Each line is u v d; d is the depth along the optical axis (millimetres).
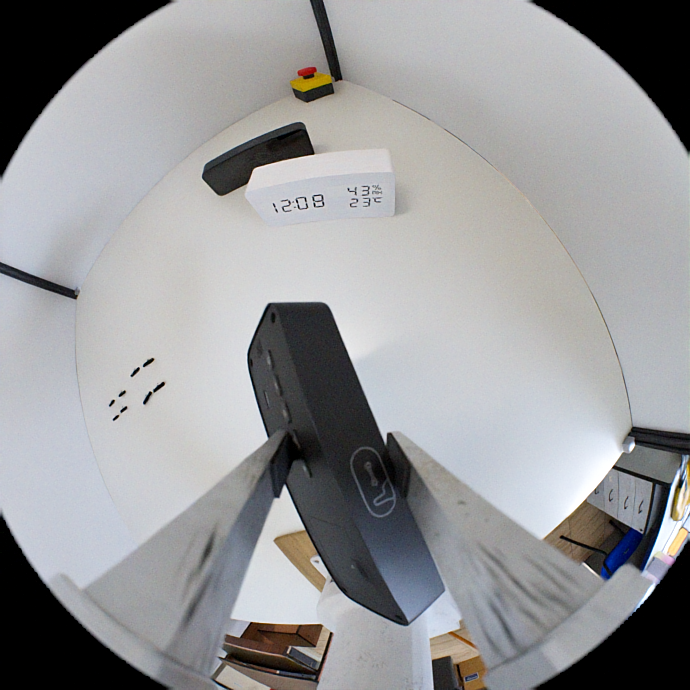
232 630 541
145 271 293
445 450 204
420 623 85
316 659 636
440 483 55
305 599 192
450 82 158
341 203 220
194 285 267
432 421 210
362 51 188
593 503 602
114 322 295
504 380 204
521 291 212
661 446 78
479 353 212
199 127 287
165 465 243
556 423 188
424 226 235
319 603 118
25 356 137
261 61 197
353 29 132
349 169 177
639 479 278
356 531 65
